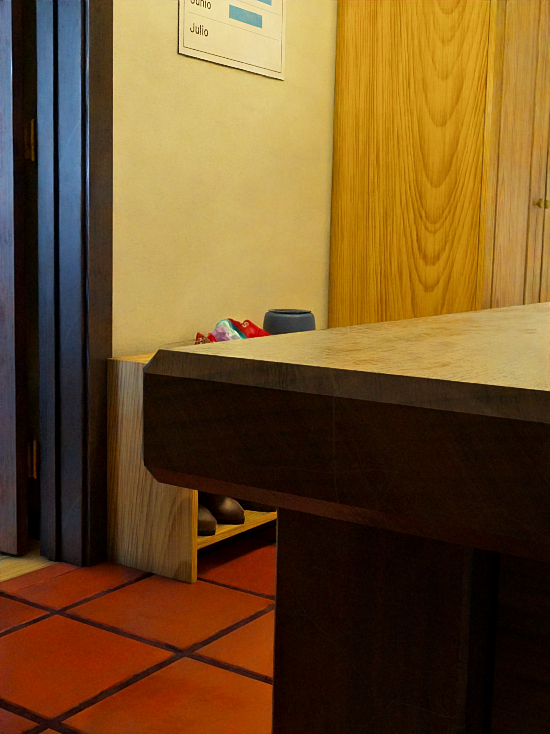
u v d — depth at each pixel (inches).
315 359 8.63
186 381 8.73
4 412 98.00
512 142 122.95
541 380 7.63
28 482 106.13
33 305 103.16
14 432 97.51
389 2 122.21
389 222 124.99
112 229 95.55
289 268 122.87
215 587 92.35
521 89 123.84
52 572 95.40
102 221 94.32
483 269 118.68
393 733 9.01
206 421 8.64
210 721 66.83
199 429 8.69
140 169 98.86
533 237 131.87
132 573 95.64
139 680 73.04
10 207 94.85
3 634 80.80
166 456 8.94
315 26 122.78
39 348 97.55
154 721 66.65
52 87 92.61
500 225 122.16
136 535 96.53
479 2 115.77
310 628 9.42
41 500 99.42
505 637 8.89
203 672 74.31
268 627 83.17
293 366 8.29
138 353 101.10
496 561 8.92
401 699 8.93
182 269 105.70
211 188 108.56
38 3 93.28
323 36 124.50
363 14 124.36
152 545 95.46
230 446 8.52
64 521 97.81
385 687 9.01
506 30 118.15
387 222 125.15
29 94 100.63
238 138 111.79
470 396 7.34
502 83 118.89
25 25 100.04
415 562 8.72
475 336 11.07
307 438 8.06
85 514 96.74
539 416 6.98
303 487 8.13
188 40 102.82
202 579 94.82
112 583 92.78
